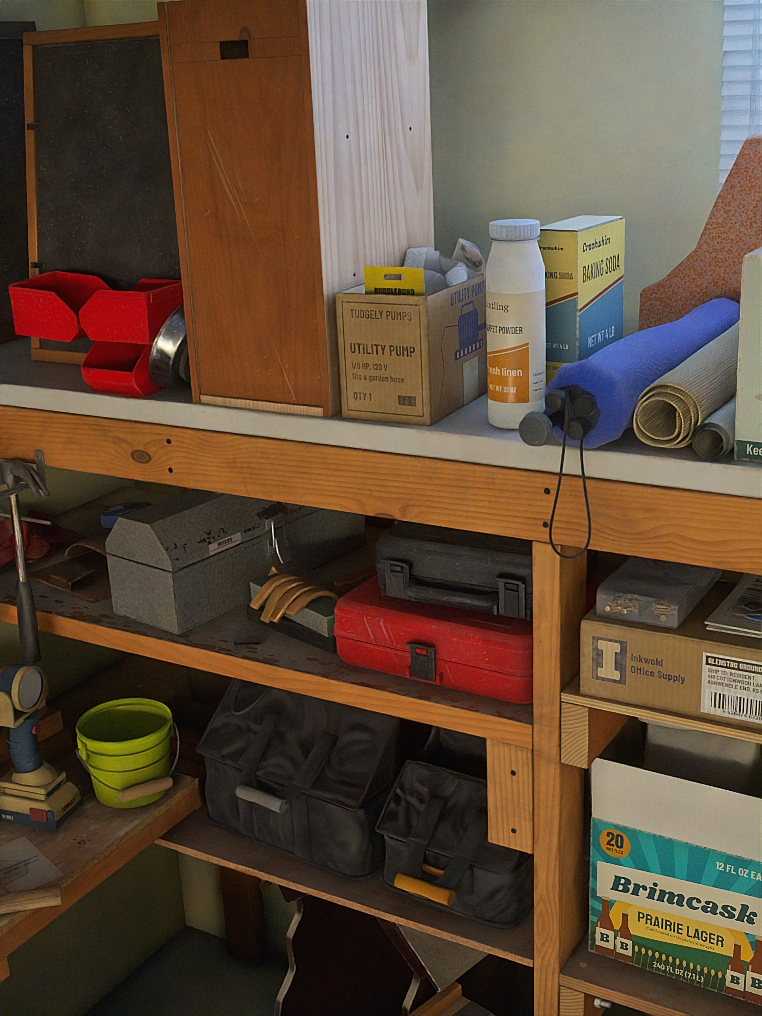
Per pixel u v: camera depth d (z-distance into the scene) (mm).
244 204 1671
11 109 2289
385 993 2540
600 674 1603
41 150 2047
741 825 1621
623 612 1593
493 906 1850
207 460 1815
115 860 1989
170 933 3085
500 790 1733
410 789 1965
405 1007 2117
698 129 1937
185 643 1958
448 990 2147
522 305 1551
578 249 1597
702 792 1634
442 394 1657
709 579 1704
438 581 1777
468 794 1921
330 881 1988
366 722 2016
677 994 1723
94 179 2001
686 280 1898
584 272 1621
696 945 1717
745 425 1429
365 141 1685
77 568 2212
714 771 1710
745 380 1413
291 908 2924
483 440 1582
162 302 1855
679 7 1896
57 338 1929
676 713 1568
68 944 2768
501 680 1714
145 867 2968
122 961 2938
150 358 1810
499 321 1565
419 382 1625
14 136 2296
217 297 1739
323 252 1634
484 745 1996
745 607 1573
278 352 1715
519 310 1553
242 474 1790
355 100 1651
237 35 1598
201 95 1653
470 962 2098
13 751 2012
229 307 1734
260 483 1778
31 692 1984
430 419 1635
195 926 3119
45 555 2341
